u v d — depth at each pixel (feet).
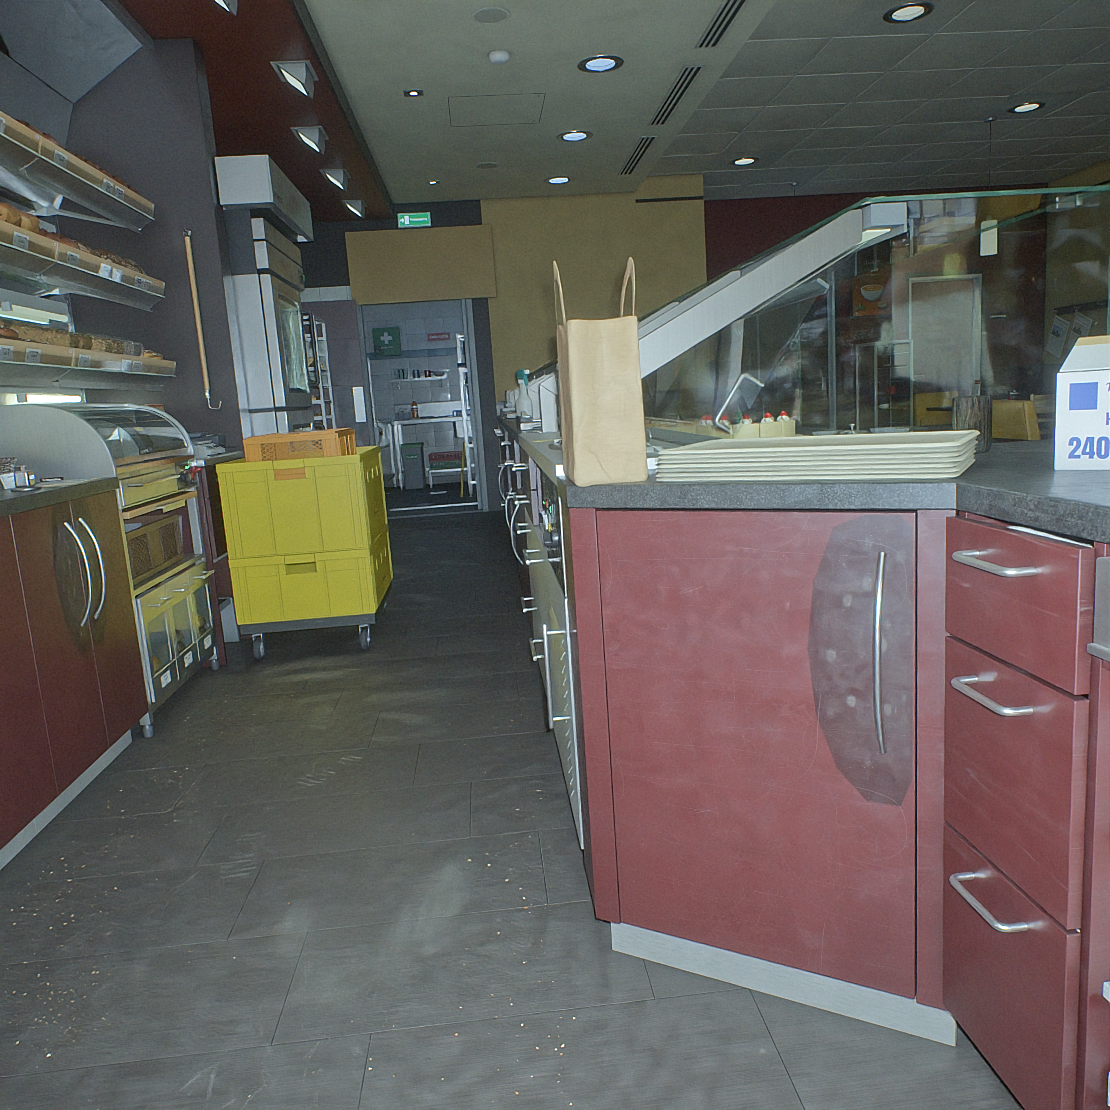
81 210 12.591
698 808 4.949
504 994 5.305
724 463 4.586
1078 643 3.148
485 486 28.512
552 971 5.488
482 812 7.678
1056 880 3.377
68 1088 4.787
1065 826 3.296
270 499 12.468
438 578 18.142
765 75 19.104
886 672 4.297
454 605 15.621
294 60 14.388
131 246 13.685
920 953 4.469
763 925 4.879
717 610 4.677
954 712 4.042
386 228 26.995
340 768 8.828
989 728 3.760
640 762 5.083
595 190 26.914
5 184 11.478
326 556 12.657
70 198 11.026
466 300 27.535
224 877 6.880
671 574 4.772
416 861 6.925
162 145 13.491
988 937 3.904
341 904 6.392
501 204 27.160
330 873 6.832
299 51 14.045
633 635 4.956
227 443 14.290
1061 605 3.215
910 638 4.212
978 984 4.024
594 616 5.064
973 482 3.894
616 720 5.112
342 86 16.876
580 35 15.238
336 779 8.571
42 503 7.831
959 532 3.873
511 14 14.223
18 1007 5.489
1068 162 29.394
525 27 14.757
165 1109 4.594
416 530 25.366
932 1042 4.697
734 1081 4.526
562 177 24.953
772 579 4.498
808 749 4.566
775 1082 4.502
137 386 12.782
